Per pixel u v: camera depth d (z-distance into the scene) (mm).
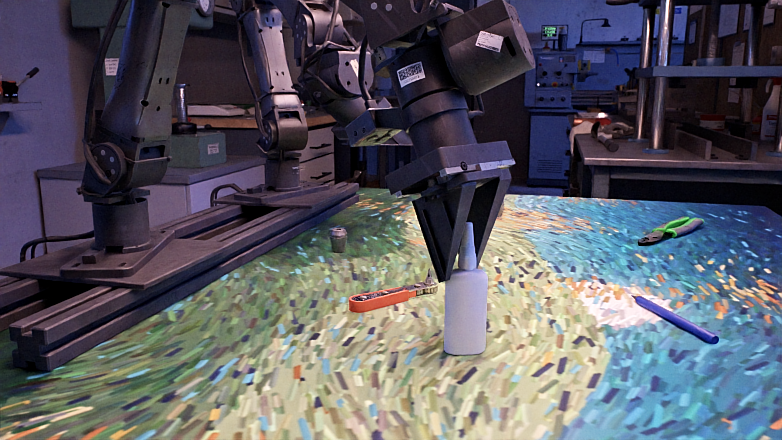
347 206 1330
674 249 1005
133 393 535
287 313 721
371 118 636
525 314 720
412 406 514
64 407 511
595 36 6697
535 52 6252
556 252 985
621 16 6602
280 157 1165
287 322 694
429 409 510
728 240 1064
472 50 558
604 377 566
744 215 1267
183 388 544
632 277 859
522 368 584
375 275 865
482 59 557
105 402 519
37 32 2337
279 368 582
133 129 706
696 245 1030
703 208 1337
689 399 527
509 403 520
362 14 580
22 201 2310
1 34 2186
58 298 737
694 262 932
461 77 568
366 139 652
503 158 600
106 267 694
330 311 728
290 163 1179
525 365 590
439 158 545
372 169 6812
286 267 901
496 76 567
